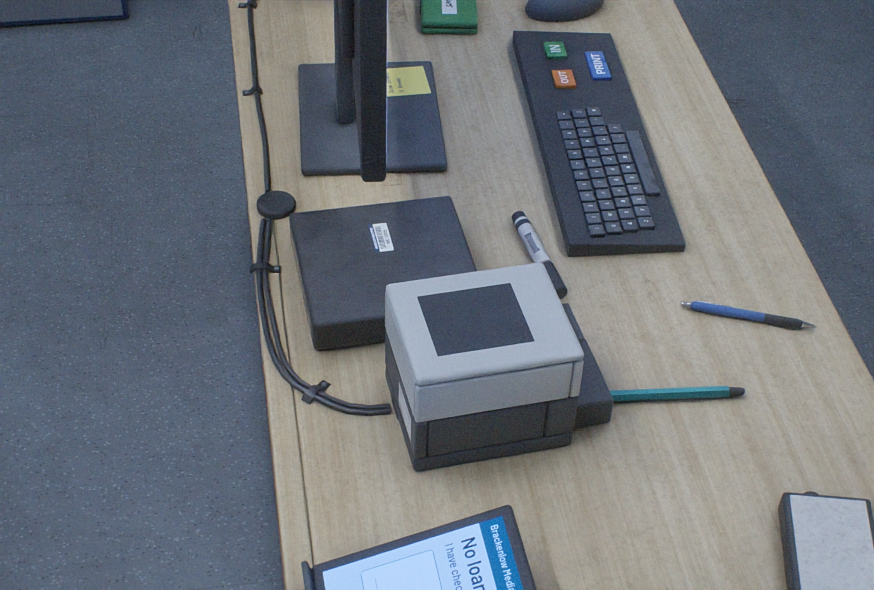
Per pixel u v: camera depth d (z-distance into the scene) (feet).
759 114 10.925
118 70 11.069
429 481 4.286
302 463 4.328
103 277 9.319
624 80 5.829
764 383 4.635
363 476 4.291
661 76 5.924
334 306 4.636
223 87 10.949
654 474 4.336
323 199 5.255
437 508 4.211
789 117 10.909
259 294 4.839
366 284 4.719
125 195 9.948
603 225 5.113
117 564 7.651
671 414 4.521
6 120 10.544
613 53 5.973
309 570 3.924
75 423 8.380
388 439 4.403
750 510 4.245
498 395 4.149
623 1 6.353
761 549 4.140
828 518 4.119
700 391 4.548
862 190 10.272
